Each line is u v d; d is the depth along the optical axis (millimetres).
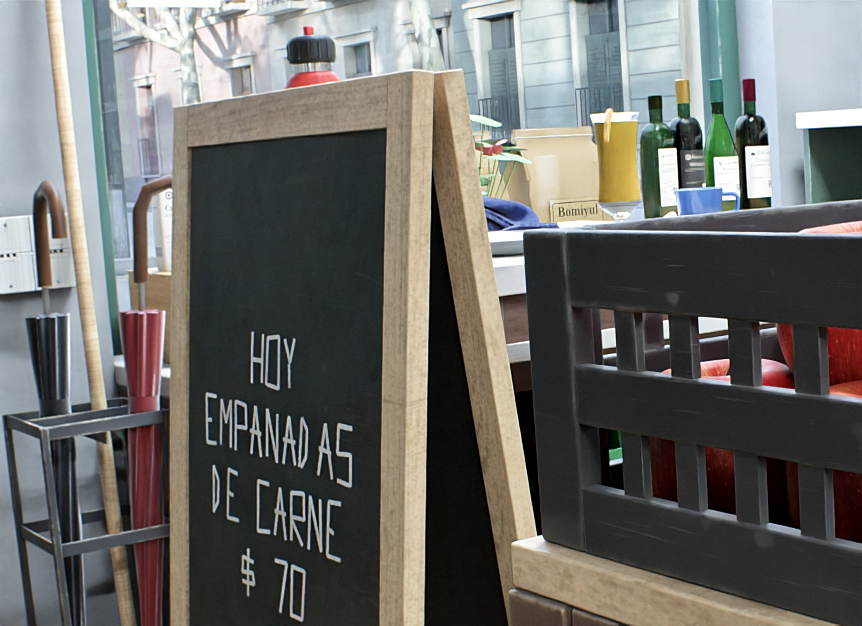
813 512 495
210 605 1684
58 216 2164
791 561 503
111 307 2572
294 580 1516
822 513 492
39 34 2351
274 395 1542
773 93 3391
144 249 2241
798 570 501
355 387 1407
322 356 1458
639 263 547
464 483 1478
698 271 522
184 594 1729
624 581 561
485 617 1509
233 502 1628
